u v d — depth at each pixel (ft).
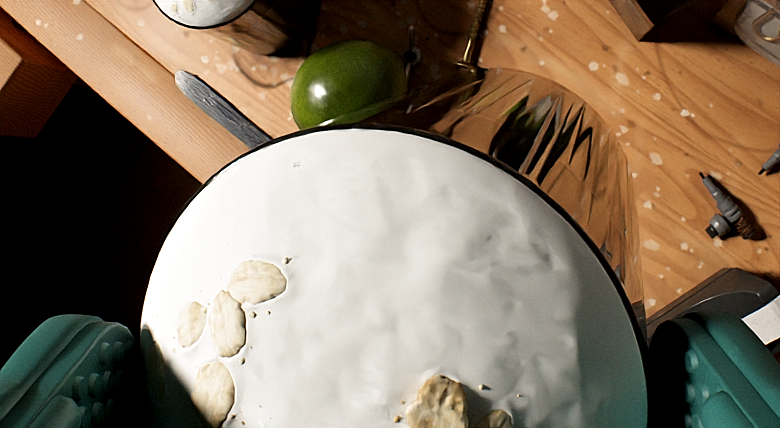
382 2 1.650
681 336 0.307
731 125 1.504
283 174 0.311
